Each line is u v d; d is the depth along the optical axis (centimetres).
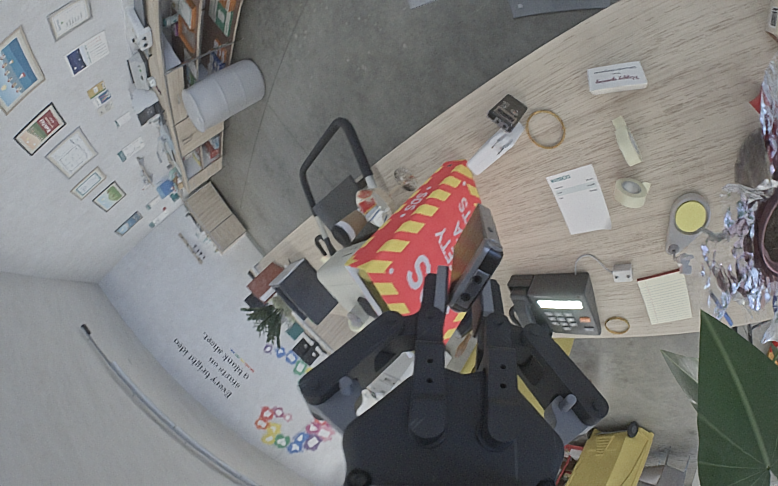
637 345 154.8
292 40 184.6
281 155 314.1
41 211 173.7
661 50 20.2
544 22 89.8
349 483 6.9
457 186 52.4
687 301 34.8
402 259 43.2
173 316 566.0
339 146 237.1
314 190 316.5
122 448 181.4
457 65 130.8
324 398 9.9
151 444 246.0
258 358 659.5
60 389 145.4
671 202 30.7
